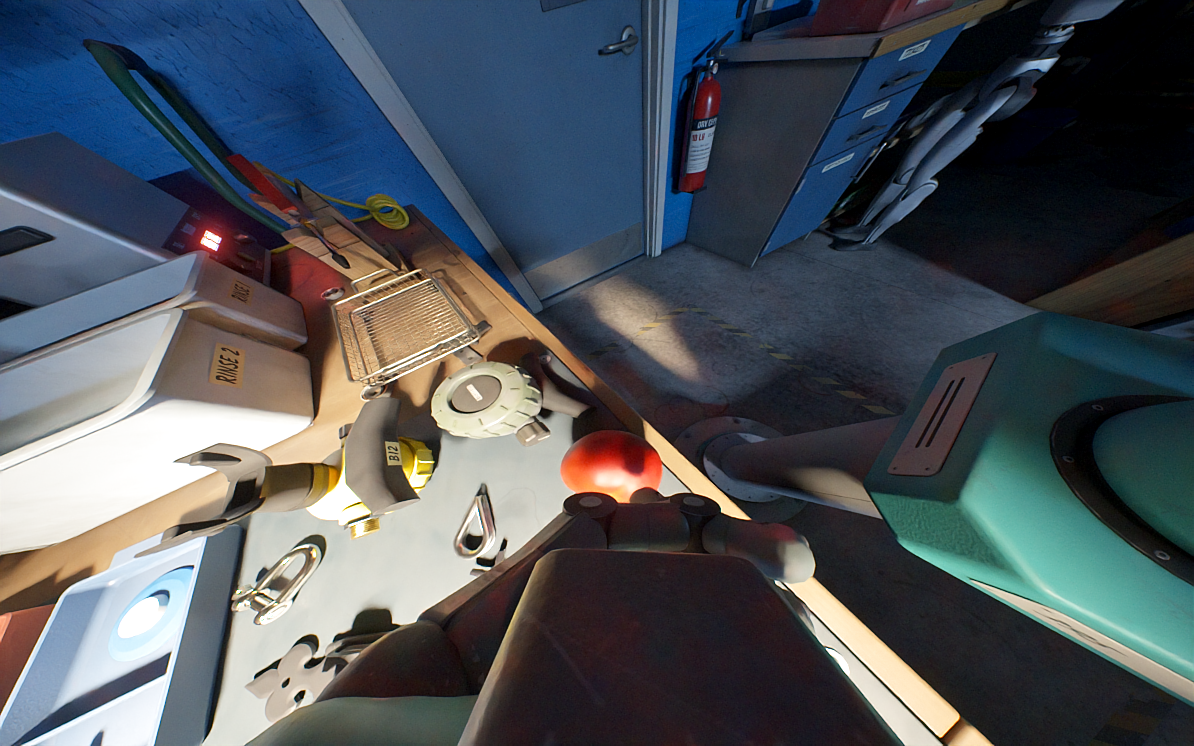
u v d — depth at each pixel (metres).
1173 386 0.160
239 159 0.264
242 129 0.594
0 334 0.274
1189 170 1.415
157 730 0.129
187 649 0.149
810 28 0.805
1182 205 1.153
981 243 1.351
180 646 0.148
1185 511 0.115
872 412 0.969
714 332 1.289
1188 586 0.117
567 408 0.196
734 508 0.164
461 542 0.166
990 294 1.174
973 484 0.148
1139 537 0.126
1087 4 0.703
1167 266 0.836
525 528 0.172
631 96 0.975
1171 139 1.583
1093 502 0.135
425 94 0.725
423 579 0.165
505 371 0.173
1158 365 0.168
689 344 1.271
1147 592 0.117
